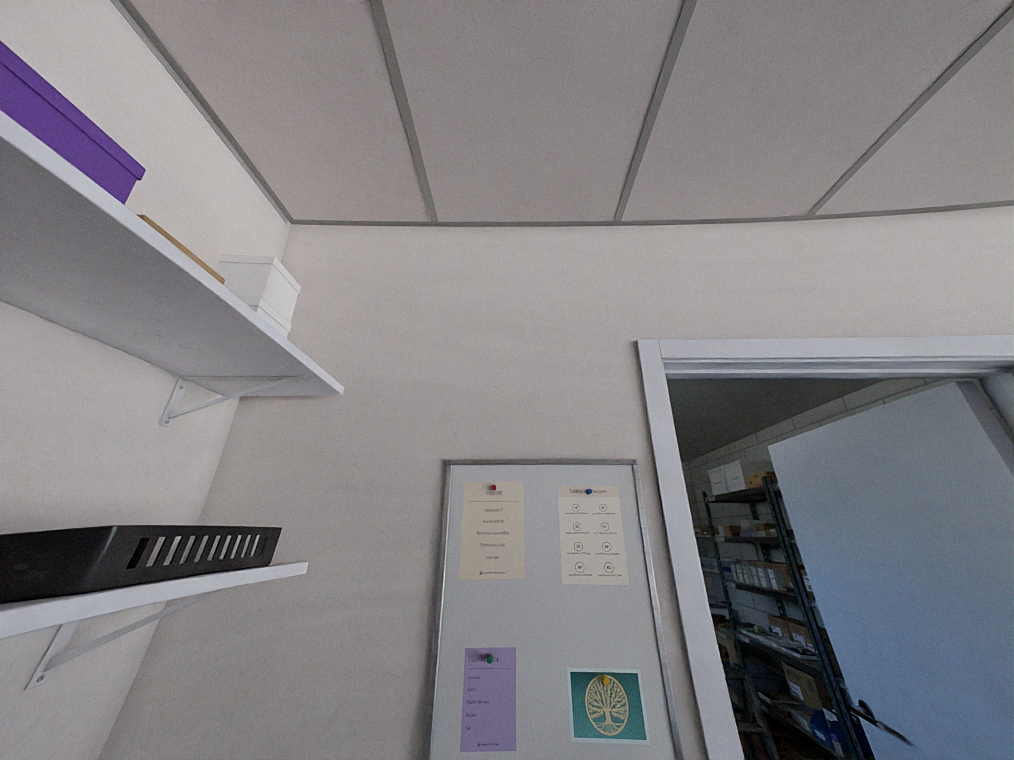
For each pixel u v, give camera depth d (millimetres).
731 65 881
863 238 1252
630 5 785
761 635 3114
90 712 758
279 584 872
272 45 851
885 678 1489
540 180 1124
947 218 1275
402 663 815
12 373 628
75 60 734
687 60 868
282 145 1040
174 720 794
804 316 1144
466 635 824
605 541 893
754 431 3639
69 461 690
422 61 861
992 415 1162
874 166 1126
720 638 3475
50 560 465
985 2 843
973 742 1269
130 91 811
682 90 919
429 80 893
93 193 443
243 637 837
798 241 1252
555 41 830
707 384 2549
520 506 923
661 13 798
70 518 696
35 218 469
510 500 928
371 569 881
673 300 1167
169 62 892
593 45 837
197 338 712
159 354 772
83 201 442
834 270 1206
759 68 890
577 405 1035
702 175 1120
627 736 766
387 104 940
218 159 999
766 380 2487
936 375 1149
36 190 434
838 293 1174
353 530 913
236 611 855
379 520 921
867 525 1487
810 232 1265
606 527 905
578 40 829
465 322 1137
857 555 1537
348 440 997
